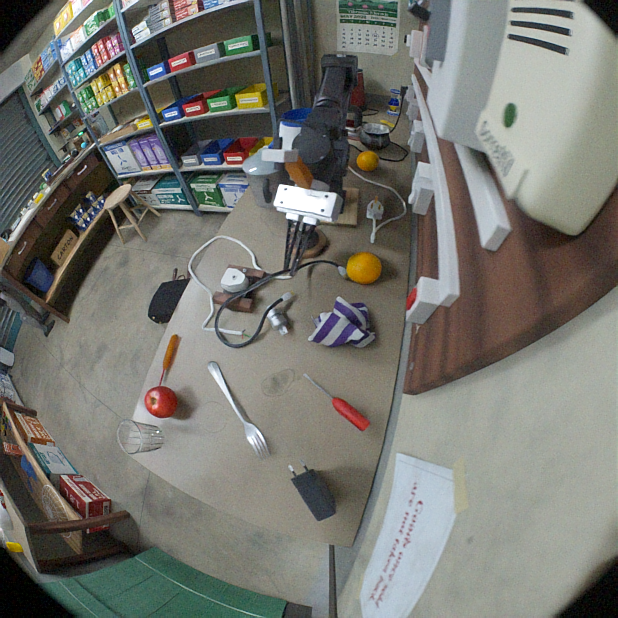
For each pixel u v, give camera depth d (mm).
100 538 576
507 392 111
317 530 289
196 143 1446
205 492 320
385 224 582
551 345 83
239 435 374
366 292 495
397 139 809
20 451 514
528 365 99
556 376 74
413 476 193
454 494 117
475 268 158
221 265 544
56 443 942
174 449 356
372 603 104
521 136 52
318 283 509
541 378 85
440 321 216
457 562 69
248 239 577
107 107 1137
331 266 528
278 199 411
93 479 875
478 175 139
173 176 1734
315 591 640
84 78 638
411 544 127
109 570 292
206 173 1619
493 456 100
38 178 1314
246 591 606
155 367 433
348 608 132
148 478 950
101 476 900
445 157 261
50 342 1359
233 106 1005
